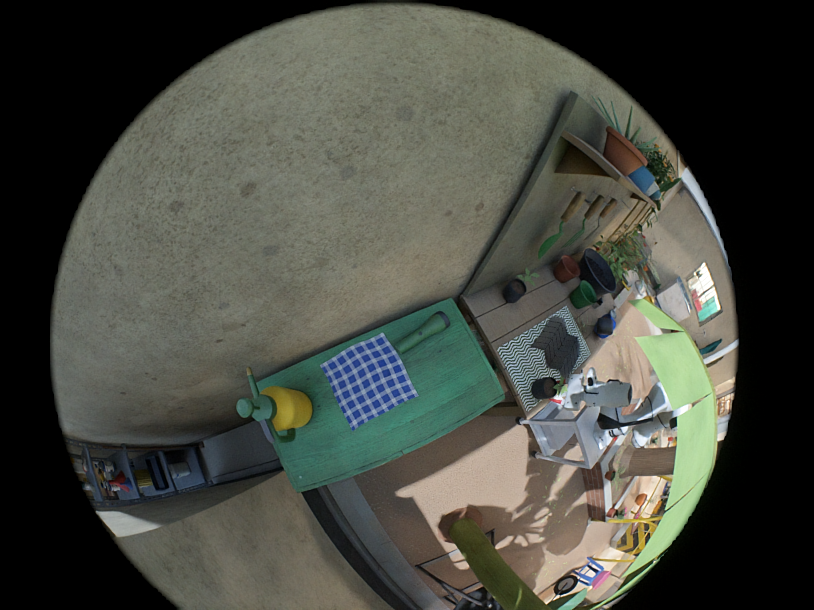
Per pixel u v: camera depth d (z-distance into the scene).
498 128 0.191
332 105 0.119
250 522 0.492
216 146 0.095
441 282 0.683
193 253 0.193
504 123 0.180
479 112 0.161
